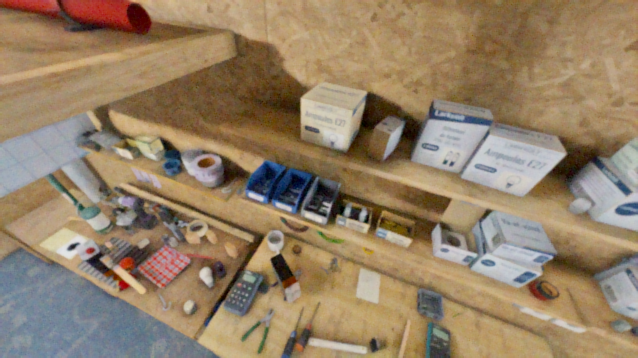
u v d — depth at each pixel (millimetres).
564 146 552
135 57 459
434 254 739
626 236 449
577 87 480
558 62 467
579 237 679
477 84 539
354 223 778
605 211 457
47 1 537
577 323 622
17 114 338
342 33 578
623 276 652
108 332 1625
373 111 674
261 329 967
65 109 385
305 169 932
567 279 712
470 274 704
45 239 1331
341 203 822
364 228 776
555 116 523
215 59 649
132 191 1604
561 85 487
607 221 467
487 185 534
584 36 434
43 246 1298
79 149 1285
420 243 776
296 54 655
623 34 416
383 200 877
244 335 938
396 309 1056
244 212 1351
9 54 410
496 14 457
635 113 473
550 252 584
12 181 1087
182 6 696
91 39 515
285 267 1044
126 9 480
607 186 465
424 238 792
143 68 479
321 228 801
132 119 1181
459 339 983
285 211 845
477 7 461
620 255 667
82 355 1527
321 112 555
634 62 431
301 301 1057
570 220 471
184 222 1450
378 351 934
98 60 416
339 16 558
